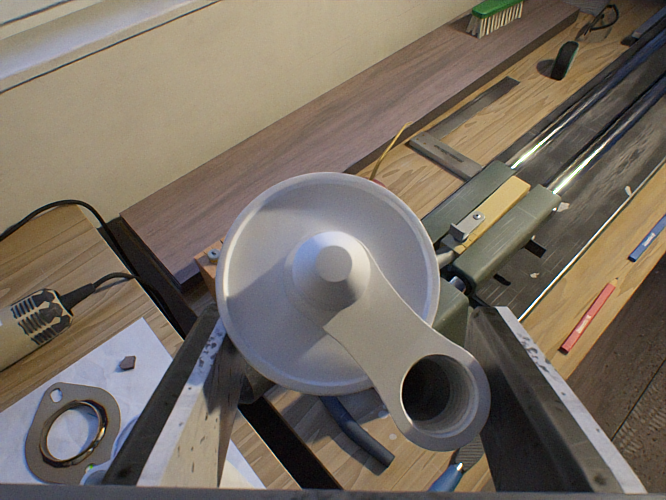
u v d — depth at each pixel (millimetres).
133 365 549
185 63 751
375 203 104
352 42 1001
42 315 537
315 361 95
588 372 1407
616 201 758
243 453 491
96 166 748
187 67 758
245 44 811
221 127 884
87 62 644
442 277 589
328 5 891
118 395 531
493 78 1051
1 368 532
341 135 890
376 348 93
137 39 674
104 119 711
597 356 1437
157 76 730
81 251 663
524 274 677
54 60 602
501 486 87
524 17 1148
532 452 73
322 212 103
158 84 740
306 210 102
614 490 59
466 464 553
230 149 874
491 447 92
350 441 584
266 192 101
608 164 812
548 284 665
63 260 654
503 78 1048
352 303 89
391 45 1102
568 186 650
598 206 753
